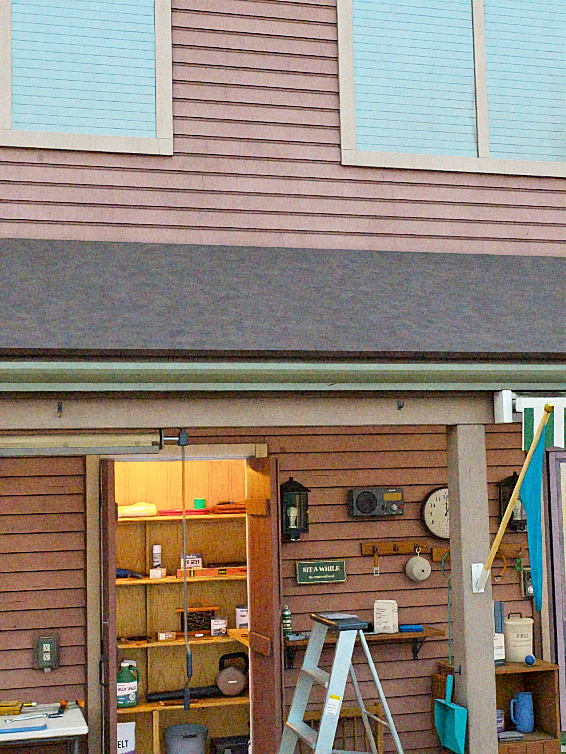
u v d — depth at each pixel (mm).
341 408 4821
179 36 6026
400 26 6394
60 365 4365
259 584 5959
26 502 5886
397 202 6286
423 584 6439
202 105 6027
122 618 7230
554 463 6744
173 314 4936
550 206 6543
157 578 7015
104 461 5783
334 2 6291
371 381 4746
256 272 5614
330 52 6256
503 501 6594
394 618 6168
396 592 6399
